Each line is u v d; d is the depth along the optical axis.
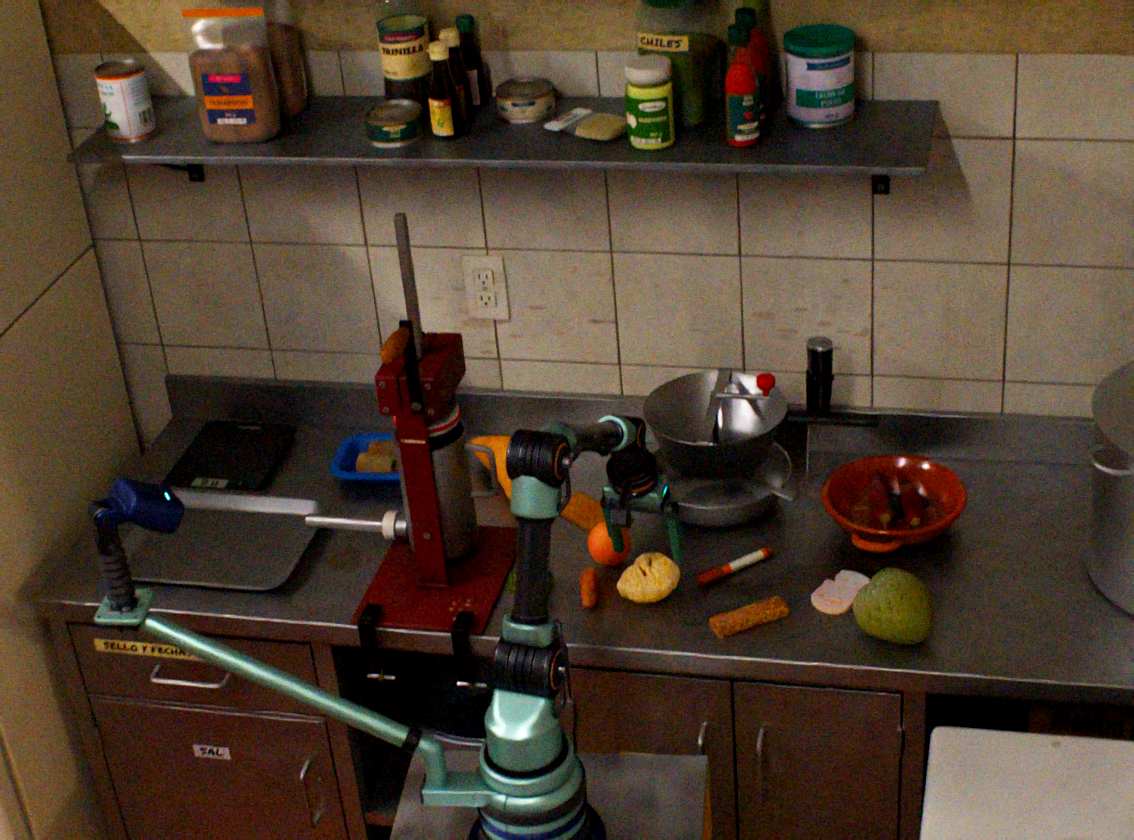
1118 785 2.286
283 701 2.811
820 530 2.772
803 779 2.647
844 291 2.823
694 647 2.554
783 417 2.718
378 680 2.991
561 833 2.240
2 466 2.784
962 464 2.895
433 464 2.623
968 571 2.651
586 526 2.826
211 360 3.174
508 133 2.646
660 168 2.511
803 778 2.646
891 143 2.502
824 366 2.741
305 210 2.972
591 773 2.483
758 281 2.849
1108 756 2.333
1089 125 2.594
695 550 2.755
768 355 2.913
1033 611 2.557
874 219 2.749
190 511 2.962
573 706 2.671
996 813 2.264
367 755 2.956
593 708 2.670
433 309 3.014
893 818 2.649
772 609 2.582
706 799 2.483
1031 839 2.220
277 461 3.077
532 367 3.028
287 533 2.883
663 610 2.634
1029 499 2.796
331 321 3.073
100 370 3.073
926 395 2.884
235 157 2.659
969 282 2.766
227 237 3.034
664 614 2.625
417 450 2.593
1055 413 2.847
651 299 2.909
